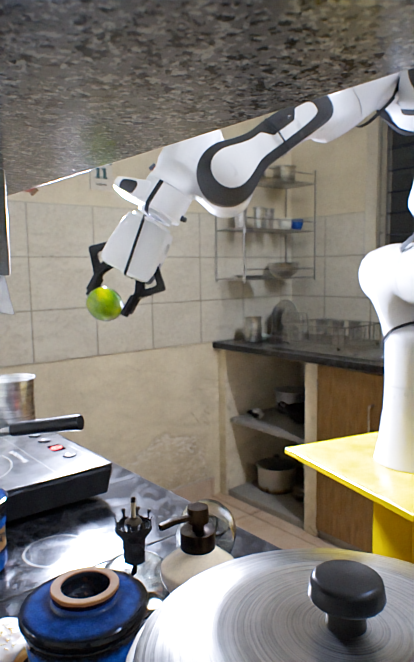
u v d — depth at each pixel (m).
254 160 0.867
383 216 2.890
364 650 0.279
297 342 2.668
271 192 3.127
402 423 0.954
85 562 0.730
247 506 2.879
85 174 2.403
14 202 2.209
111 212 2.487
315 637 0.289
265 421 2.895
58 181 2.328
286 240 3.207
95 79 0.216
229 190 0.864
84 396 2.490
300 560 0.375
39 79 0.215
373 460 1.008
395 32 0.177
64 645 0.433
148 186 0.949
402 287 0.936
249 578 0.352
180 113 0.265
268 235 3.126
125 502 0.917
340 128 0.951
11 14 0.160
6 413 1.125
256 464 3.005
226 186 0.861
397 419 0.961
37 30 0.171
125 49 0.187
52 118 0.270
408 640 0.287
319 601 0.285
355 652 0.277
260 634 0.295
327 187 3.027
